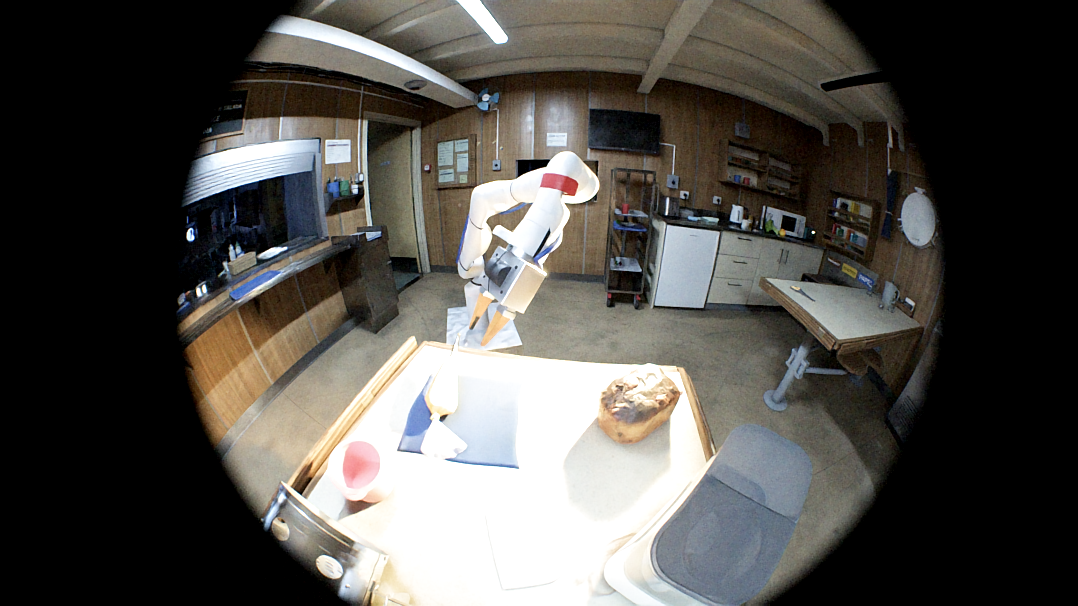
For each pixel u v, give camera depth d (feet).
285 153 3.030
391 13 2.335
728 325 7.011
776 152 6.885
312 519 0.275
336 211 5.223
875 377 3.028
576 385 1.865
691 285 7.583
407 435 1.274
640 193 8.500
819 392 3.716
